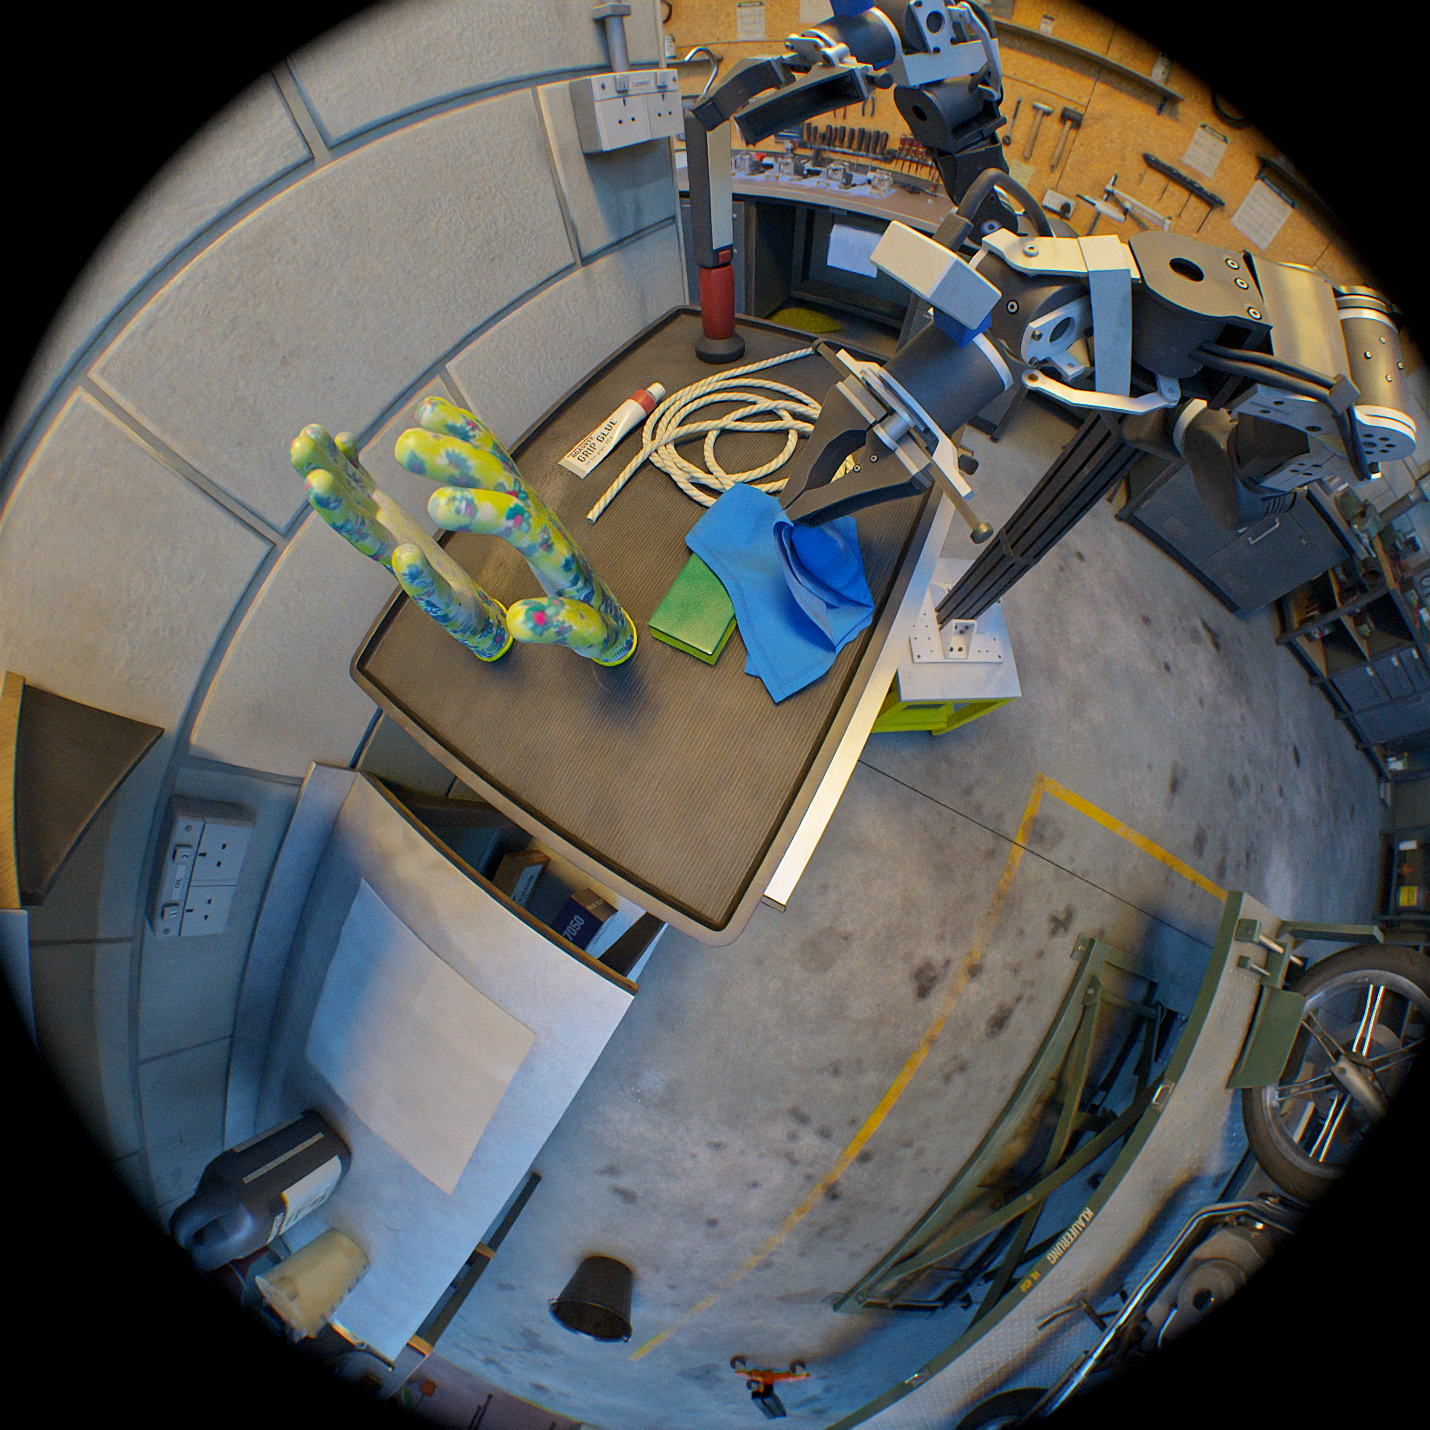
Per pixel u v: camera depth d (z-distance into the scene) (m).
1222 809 1.156
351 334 0.194
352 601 0.336
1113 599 1.439
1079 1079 0.789
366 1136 0.273
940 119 0.131
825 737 0.308
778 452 0.400
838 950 1.140
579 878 0.938
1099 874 1.144
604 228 0.321
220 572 0.191
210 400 0.123
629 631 0.323
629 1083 1.027
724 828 0.304
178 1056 0.153
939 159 0.174
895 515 0.375
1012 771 1.265
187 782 0.201
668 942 1.161
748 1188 0.896
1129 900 1.104
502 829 0.852
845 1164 0.913
